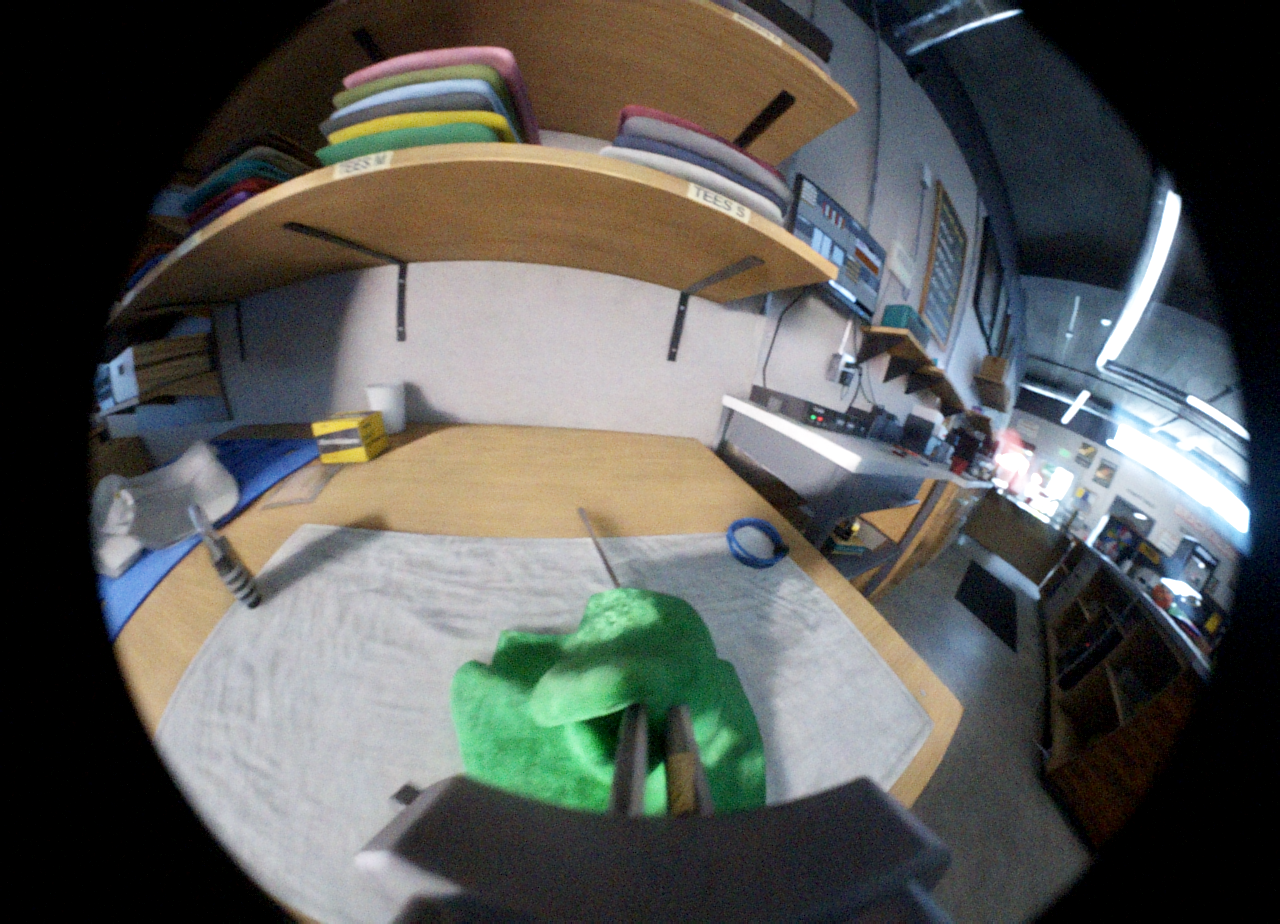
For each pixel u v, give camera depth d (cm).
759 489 69.1
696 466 51.5
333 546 13.0
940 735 8.1
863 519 97.6
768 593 23.3
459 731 6.9
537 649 13.8
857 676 14.7
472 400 48.4
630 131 13.7
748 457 81.8
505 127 9.8
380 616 11.0
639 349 55.7
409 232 18.0
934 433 73.4
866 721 11.0
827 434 44.2
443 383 44.0
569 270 42.3
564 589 19.5
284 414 25.5
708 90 14.9
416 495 24.1
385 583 13.3
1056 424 204.6
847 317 66.6
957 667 65.9
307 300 19.2
